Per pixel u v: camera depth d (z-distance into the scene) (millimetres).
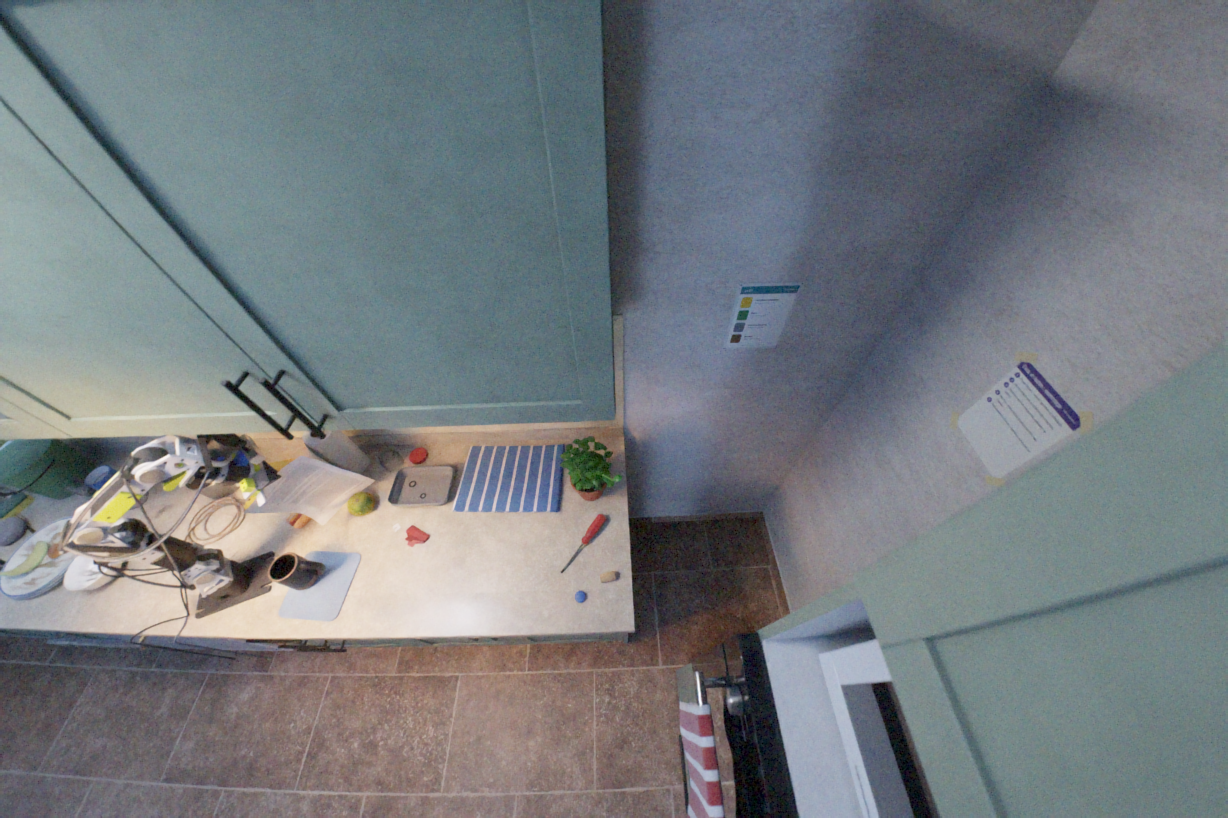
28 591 1024
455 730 1547
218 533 1185
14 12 281
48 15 286
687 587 1905
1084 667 173
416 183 420
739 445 1536
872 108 656
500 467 1336
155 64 320
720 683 749
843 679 537
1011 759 208
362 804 1391
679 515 2065
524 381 685
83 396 667
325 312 549
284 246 468
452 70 344
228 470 884
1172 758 138
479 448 1386
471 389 696
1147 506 145
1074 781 174
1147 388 520
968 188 768
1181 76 455
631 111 653
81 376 626
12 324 531
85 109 340
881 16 558
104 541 765
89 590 1068
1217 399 124
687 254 872
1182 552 134
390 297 535
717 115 661
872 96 642
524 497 1259
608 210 466
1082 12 546
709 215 803
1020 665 205
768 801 525
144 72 324
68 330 547
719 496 1914
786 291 956
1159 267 499
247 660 1695
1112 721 160
